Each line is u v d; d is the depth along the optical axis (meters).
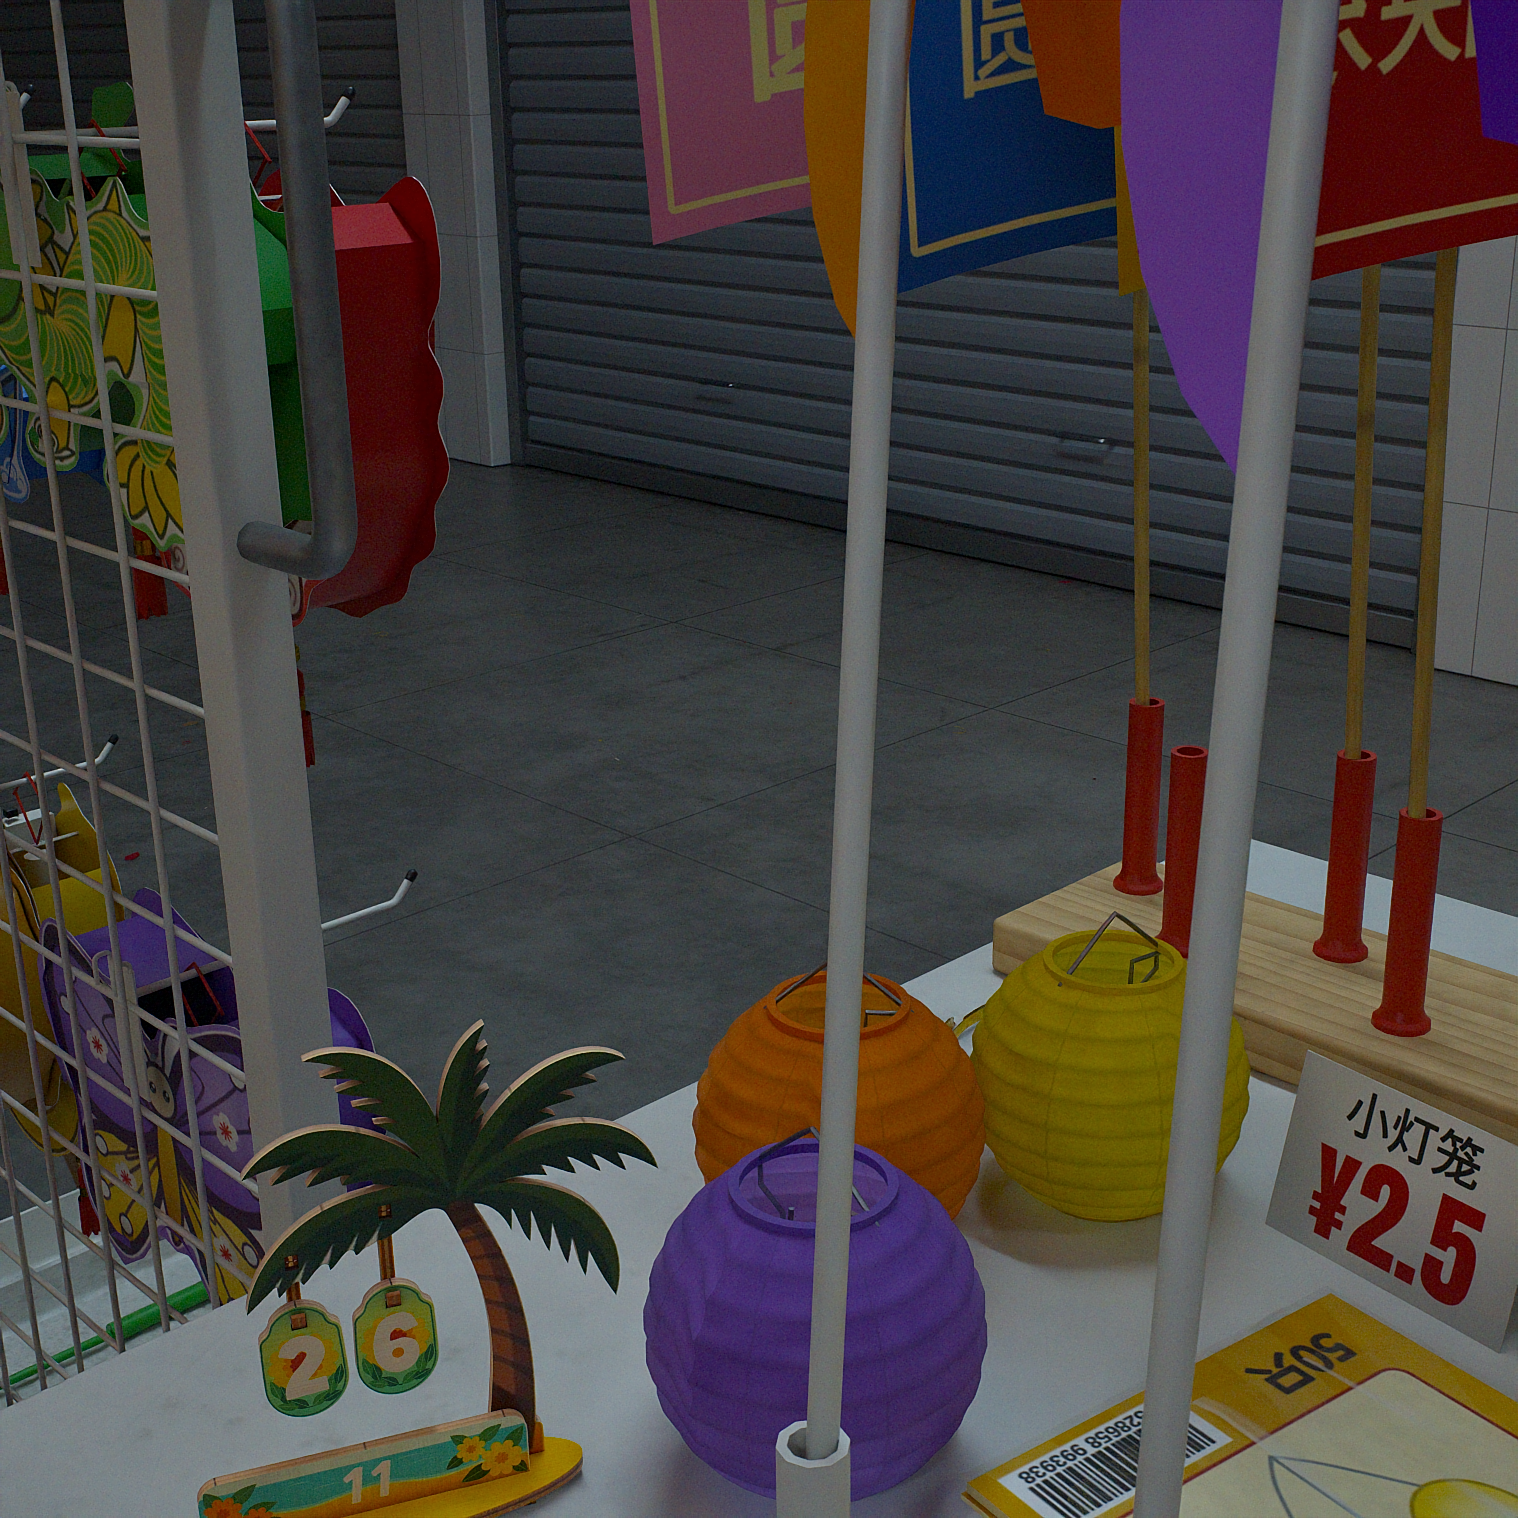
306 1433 0.523
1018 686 3.559
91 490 5.274
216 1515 0.472
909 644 3.815
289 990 0.731
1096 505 4.165
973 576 4.284
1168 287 0.248
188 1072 0.826
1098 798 3.033
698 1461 0.510
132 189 0.815
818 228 0.338
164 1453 0.517
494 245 5.307
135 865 2.850
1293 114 0.214
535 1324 0.566
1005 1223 0.610
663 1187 0.632
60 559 0.792
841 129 0.329
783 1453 0.364
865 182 0.305
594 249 5.088
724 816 2.990
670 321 4.952
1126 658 3.706
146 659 3.808
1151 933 0.751
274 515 0.682
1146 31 0.255
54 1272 1.614
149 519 0.764
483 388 5.408
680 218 0.659
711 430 4.940
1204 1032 0.244
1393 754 3.194
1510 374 3.378
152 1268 1.670
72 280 0.739
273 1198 0.762
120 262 0.732
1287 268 0.218
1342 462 3.739
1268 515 0.226
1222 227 0.238
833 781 3.122
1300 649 3.741
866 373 0.312
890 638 3.855
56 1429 0.526
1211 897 0.239
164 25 0.618
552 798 3.073
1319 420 3.753
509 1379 0.495
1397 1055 0.659
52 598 4.243
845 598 0.324
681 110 0.649
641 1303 0.574
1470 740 3.250
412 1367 0.484
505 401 5.446
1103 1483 0.477
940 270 0.538
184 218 0.637
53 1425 0.528
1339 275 3.653
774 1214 0.537
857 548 0.320
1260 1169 0.636
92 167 0.811
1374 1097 0.578
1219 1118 0.249
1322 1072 0.592
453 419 5.538
